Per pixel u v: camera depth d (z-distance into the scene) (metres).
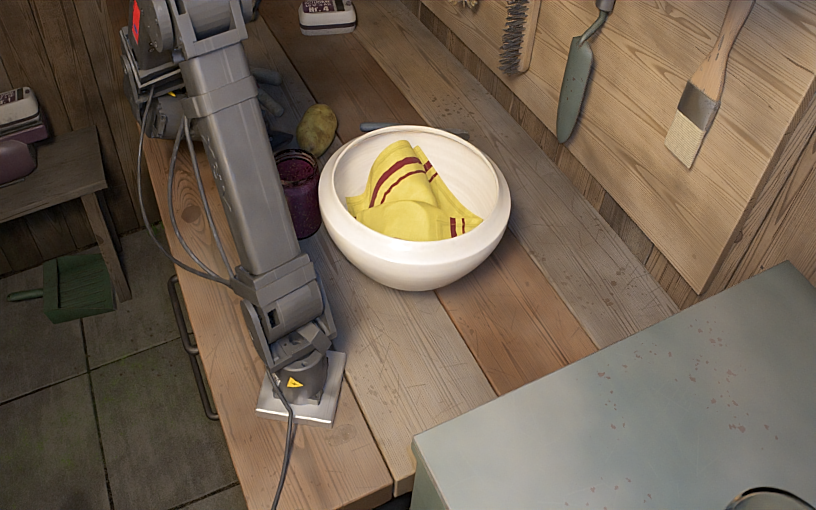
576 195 0.914
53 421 1.613
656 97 0.704
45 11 1.452
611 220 0.883
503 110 1.037
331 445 0.655
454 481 0.452
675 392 0.506
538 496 0.447
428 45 1.159
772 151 0.580
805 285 0.591
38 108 1.463
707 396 0.505
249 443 0.652
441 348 0.736
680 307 0.800
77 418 1.623
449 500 0.443
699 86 0.621
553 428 0.481
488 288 0.795
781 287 0.587
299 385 0.638
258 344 0.602
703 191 0.681
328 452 0.650
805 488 0.456
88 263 1.957
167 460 1.568
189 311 0.751
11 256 1.875
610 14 0.728
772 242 0.634
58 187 1.529
